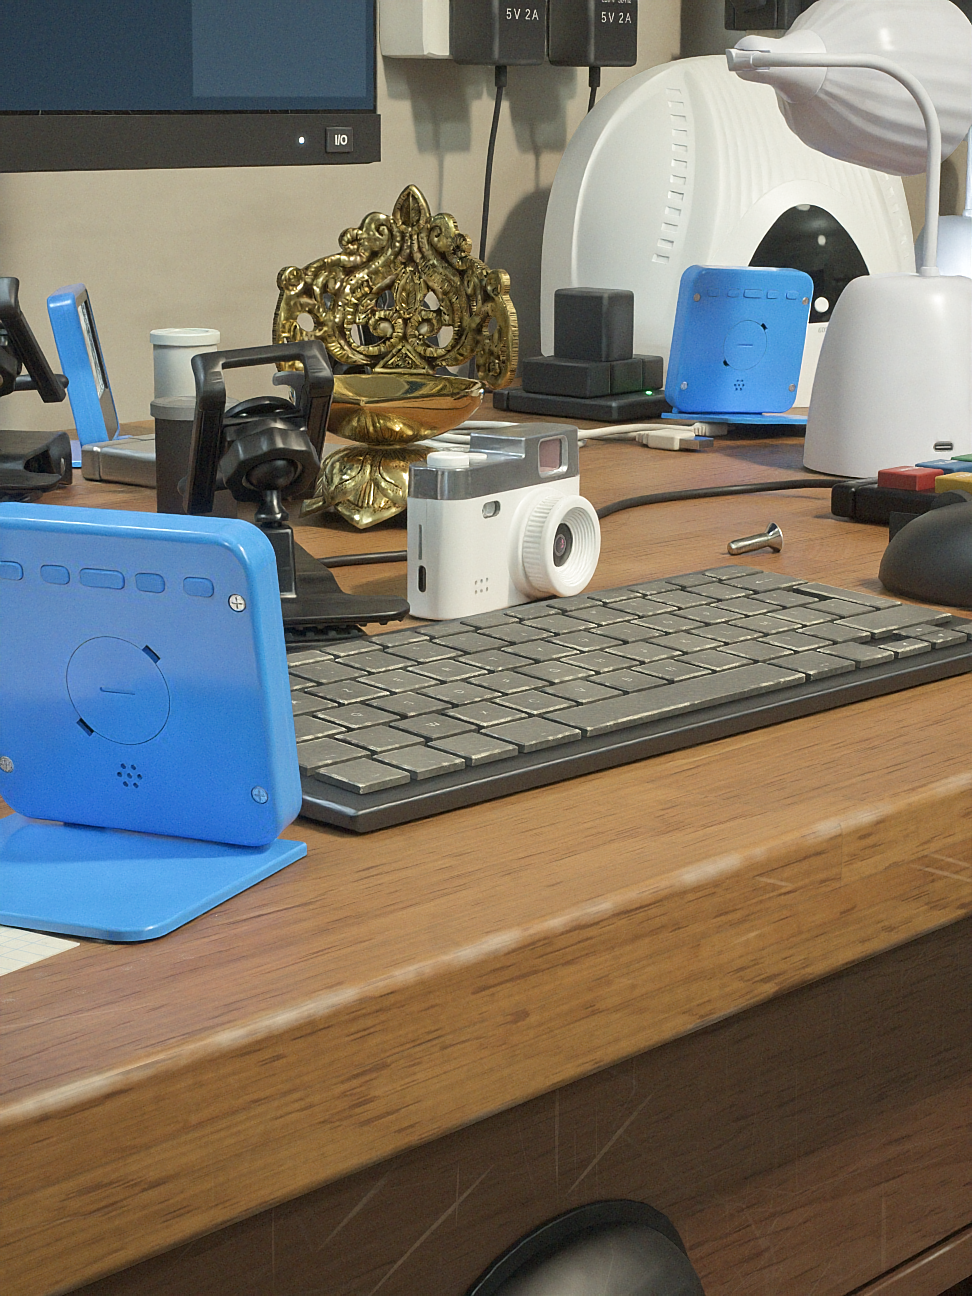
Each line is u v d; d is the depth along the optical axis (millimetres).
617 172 1488
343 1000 514
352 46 1154
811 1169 726
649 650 767
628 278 1475
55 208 1373
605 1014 576
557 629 787
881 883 652
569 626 791
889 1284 764
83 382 1202
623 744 682
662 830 625
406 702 700
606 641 775
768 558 989
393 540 1024
